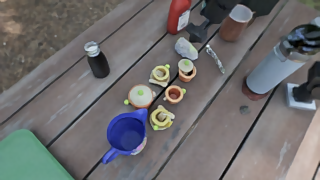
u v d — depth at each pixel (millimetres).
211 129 586
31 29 1674
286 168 546
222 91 644
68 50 1078
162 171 530
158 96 645
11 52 1562
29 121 577
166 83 631
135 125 558
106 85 638
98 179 516
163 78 614
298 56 442
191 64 620
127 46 710
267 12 788
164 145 561
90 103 609
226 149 562
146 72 665
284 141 579
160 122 554
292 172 843
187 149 558
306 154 879
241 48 725
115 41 718
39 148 541
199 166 540
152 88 639
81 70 659
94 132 570
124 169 529
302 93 587
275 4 756
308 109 619
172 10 647
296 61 456
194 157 549
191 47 669
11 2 1804
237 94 641
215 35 748
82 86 633
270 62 512
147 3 1260
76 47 1088
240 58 705
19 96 949
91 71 659
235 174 534
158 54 699
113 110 601
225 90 646
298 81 671
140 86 555
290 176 836
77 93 622
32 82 985
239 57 707
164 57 694
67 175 509
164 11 793
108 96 621
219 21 488
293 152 566
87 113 594
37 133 562
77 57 1060
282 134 588
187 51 671
